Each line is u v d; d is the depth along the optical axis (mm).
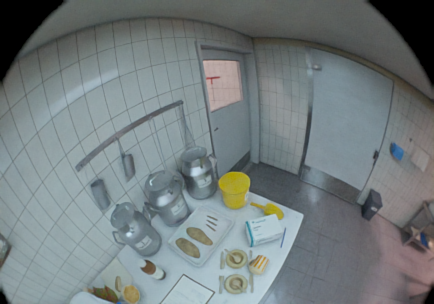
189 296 667
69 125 400
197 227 1023
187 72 902
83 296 258
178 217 1002
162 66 715
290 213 996
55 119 296
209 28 738
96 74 387
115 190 829
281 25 581
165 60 700
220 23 710
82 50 197
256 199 1139
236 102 1828
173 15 411
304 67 1164
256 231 838
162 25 459
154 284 726
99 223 760
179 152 1205
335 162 1674
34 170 246
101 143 640
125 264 823
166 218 977
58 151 386
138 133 839
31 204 239
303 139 1960
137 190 989
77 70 261
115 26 234
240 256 825
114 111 627
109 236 851
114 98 583
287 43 1012
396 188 831
